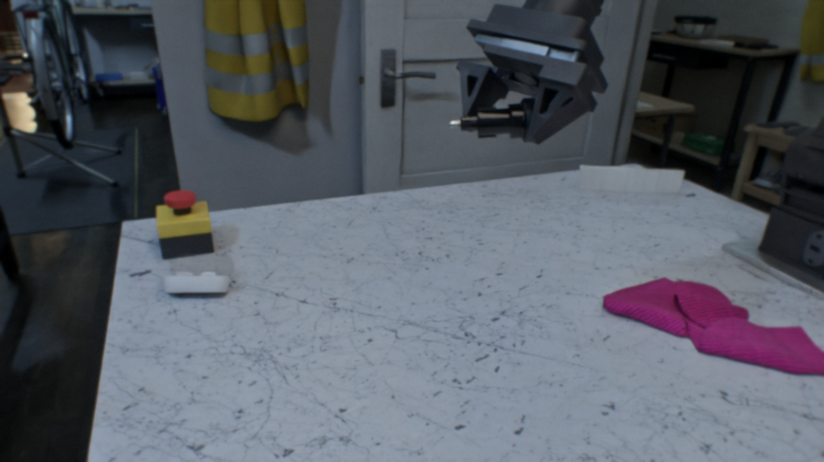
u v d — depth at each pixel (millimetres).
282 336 649
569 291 754
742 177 3491
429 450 504
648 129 4150
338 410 546
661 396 576
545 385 586
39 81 2748
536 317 697
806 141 753
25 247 2790
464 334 661
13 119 4813
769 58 3364
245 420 532
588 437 524
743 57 3365
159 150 4194
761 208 3474
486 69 483
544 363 617
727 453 513
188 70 1606
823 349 656
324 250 842
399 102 1604
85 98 4049
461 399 563
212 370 594
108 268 2625
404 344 641
